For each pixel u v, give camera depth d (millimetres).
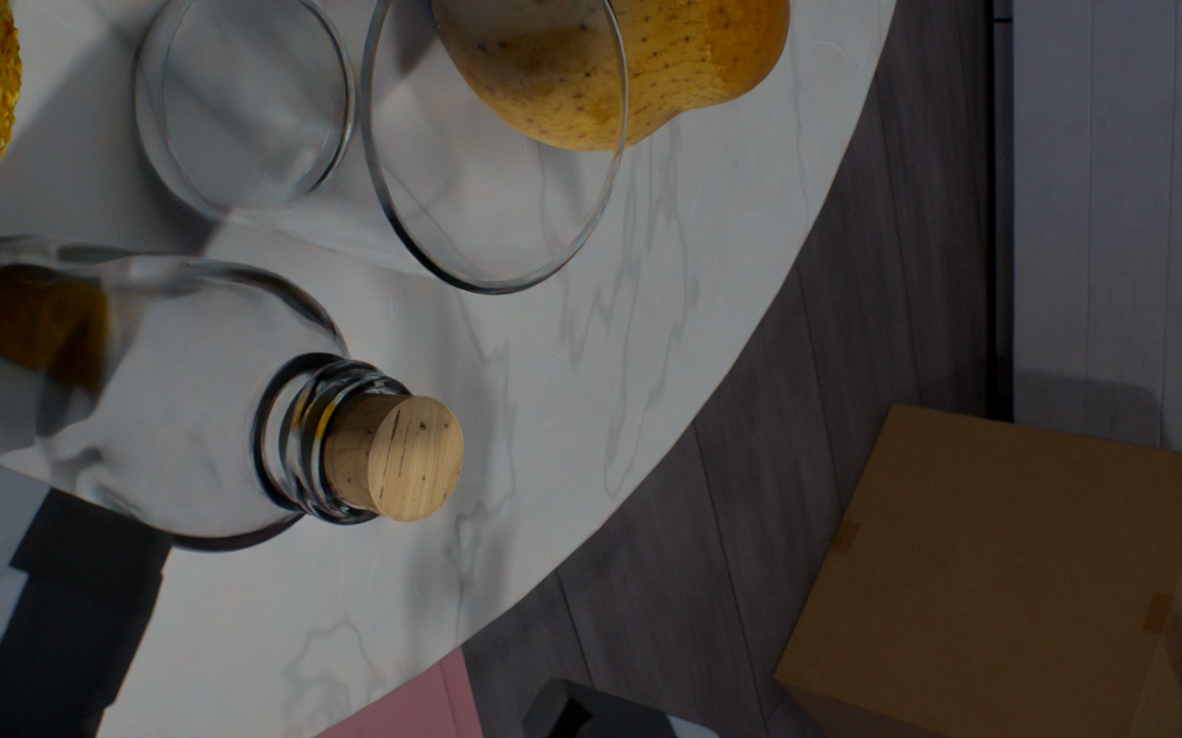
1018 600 1874
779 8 272
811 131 409
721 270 379
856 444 2102
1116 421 2289
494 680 1482
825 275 1949
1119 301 2218
